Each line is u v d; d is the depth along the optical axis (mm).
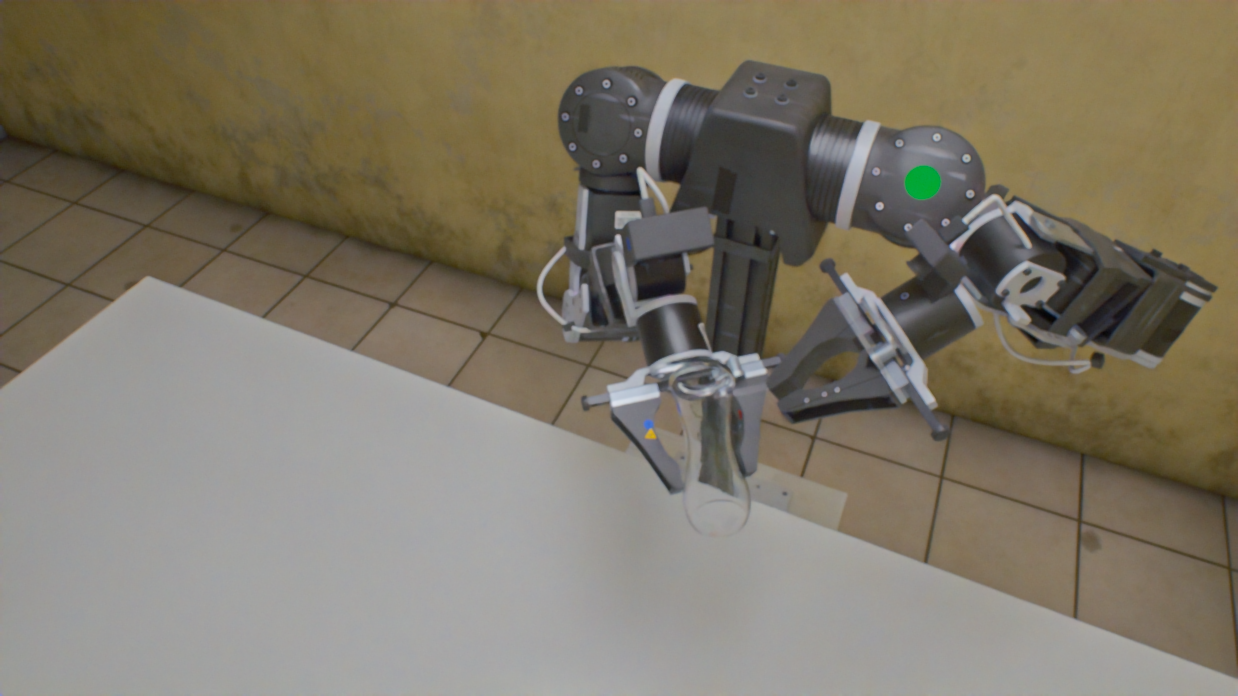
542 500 1000
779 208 808
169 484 1014
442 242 2458
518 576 930
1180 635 1718
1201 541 1872
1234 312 1663
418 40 2017
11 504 993
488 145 2145
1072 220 645
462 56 1996
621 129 838
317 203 2568
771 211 814
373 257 2547
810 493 1391
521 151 2115
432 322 2350
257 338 1188
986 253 607
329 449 1052
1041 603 1766
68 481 1016
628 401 708
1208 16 1361
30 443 1056
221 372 1142
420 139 2225
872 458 2028
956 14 1508
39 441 1058
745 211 826
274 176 2565
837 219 798
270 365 1152
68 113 2774
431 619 895
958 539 1873
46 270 2497
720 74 1765
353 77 2176
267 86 2323
